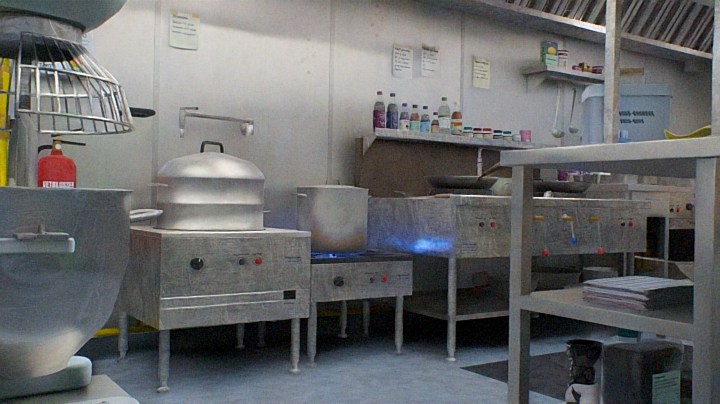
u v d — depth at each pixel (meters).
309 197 3.306
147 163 3.297
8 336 0.909
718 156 1.350
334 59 3.892
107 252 0.983
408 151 4.028
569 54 5.041
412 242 3.434
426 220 3.347
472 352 3.471
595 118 1.785
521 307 1.776
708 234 1.375
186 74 3.403
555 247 3.565
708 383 1.370
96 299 0.983
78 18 0.996
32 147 0.941
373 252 3.575
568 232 3.622
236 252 2.771
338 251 3.276
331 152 3.882
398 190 3.989
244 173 2.902
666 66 5.734
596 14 4.802
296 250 2.928
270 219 3.671
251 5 3.600
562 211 3.594
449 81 4.384
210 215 2.829
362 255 3.412
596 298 1.664
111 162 3.203
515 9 4.374
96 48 3.163
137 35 3.267
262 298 2.839
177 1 3.376
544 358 3.354
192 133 3.423
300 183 3.774
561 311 1.670
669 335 1.439
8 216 0.884
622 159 1.522
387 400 2.599
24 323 0.911
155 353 3.294
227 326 3.531
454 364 3.204
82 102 3.130
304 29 3.781
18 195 0.888
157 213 1.092
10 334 0.908
